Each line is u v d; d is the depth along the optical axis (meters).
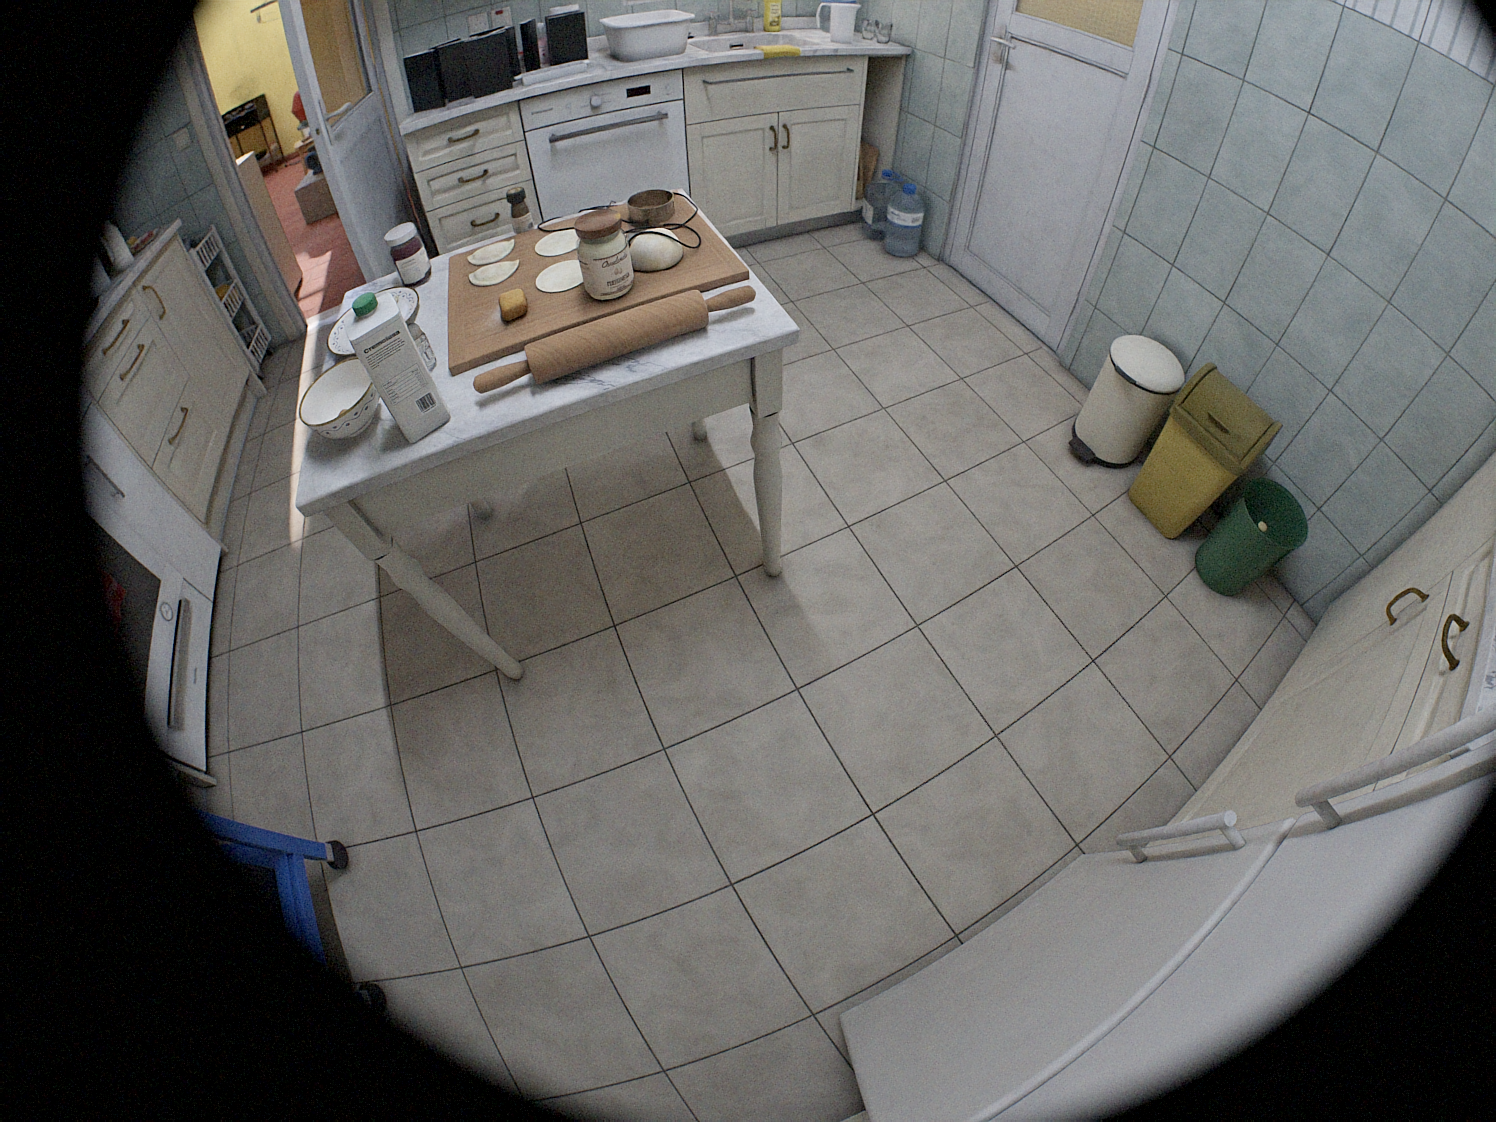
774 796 0.986
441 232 1.636
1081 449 1.668
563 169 1.753
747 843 0.908
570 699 1.082
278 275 1.705
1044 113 1.700
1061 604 1.338
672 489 1.526
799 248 2.487
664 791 0.968
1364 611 0.896
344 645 1.041
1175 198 1.366
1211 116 1.158
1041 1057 0.275
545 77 1.526
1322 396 1.134
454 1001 0.523
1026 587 1.373
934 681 1.190
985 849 0.912
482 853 0.789
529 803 0.895
